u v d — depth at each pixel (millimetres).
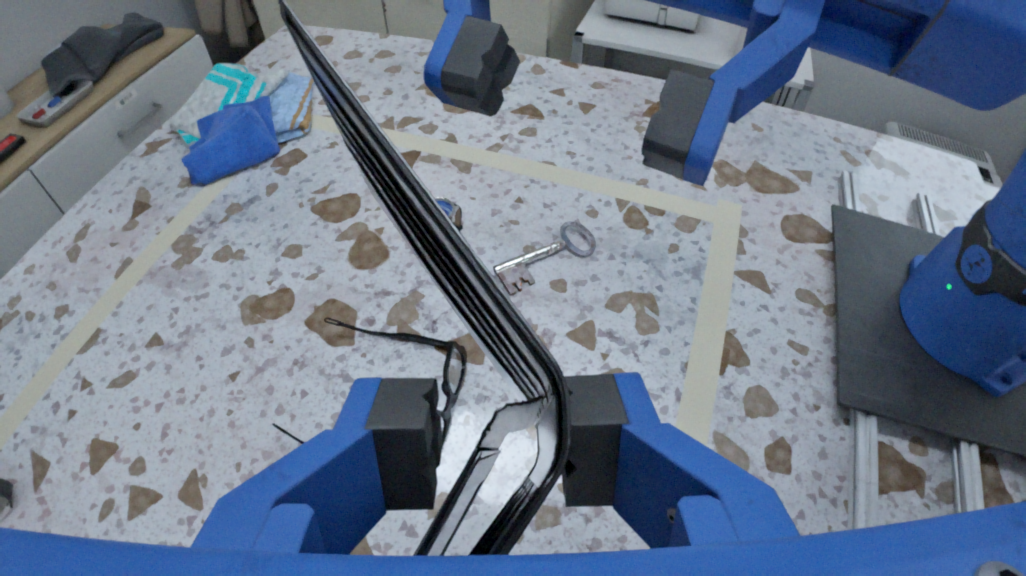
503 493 464
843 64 1437
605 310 582
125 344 560
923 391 484
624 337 561
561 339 560
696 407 511
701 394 519
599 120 795
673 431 80
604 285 603
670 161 109
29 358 548
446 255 111
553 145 758
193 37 1356
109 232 670
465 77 119
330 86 113
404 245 643
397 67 899
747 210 676
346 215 676
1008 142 1376
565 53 1421
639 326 569
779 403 511
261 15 1435
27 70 1271
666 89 106
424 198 97
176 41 1314
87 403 515
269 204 693
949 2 85
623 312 580
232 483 468
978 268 439
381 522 449
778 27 100
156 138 798
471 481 102
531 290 600
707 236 648
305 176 725
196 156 698
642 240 644
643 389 91
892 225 625
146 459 480
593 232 653
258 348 557
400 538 441
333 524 77
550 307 585
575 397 89
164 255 641
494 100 129
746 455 480
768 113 813
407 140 769
